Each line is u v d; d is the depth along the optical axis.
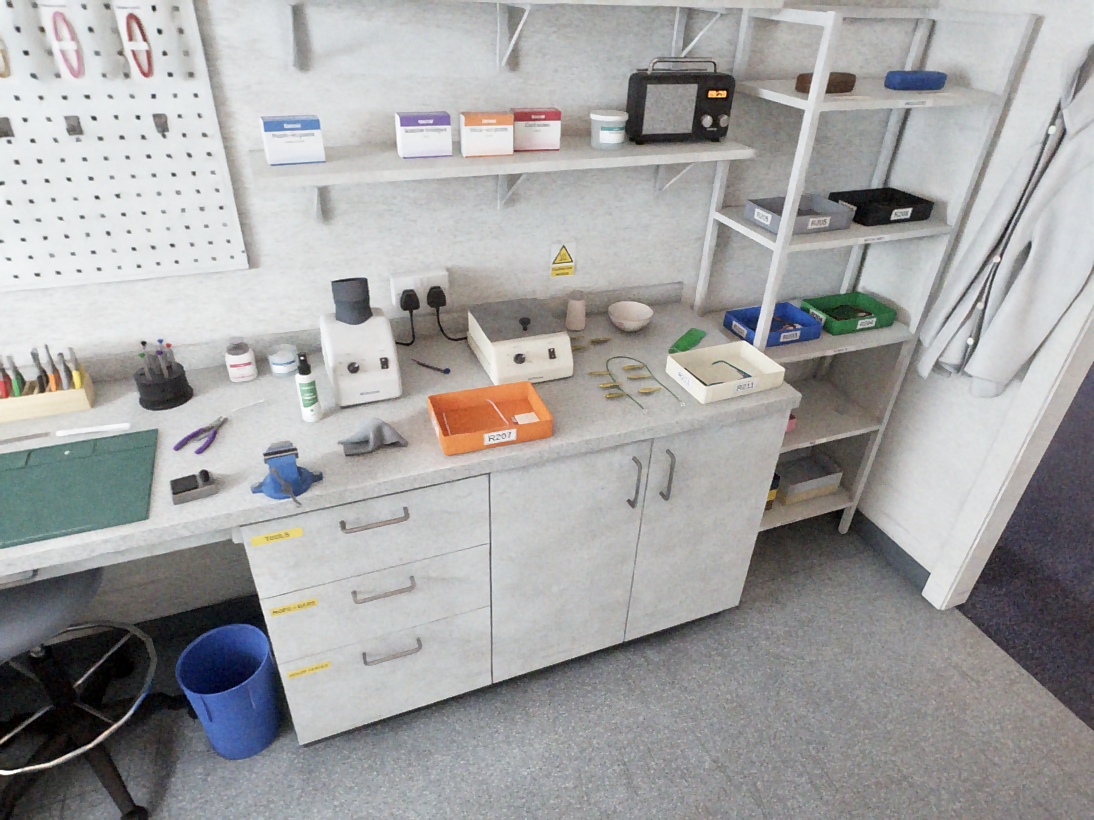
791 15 1.613
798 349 2.041
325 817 1.693
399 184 1.669
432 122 1.476
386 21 1.483
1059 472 3.001
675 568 1.923
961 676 2.106
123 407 1.545
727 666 2.102
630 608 1.942
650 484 1.701
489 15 1.552
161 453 1.412
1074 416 3.393
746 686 2.046
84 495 1.292
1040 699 2.050
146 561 1.914
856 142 2.113
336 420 1.535
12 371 1.461
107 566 1.878
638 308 1.988
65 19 1.242
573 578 1.779
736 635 2.200
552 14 1.600
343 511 1.396
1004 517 2.132
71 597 1.456
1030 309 1.787
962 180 1.922
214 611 2.116
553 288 1.981
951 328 1.911
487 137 1.516
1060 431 3.275
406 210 1.708
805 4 1.819
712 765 1.840
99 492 1.301
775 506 2.490
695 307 2.193
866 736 1.928
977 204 1.962
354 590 1.518
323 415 1.549
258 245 1.622
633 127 1.673
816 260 2.303
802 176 1.684
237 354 1.621
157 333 1.640
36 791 1.721
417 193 1.697
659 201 1.962
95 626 1.824
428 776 1.786
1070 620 2.308
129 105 1.380
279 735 1.864
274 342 1.736
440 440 1.454
